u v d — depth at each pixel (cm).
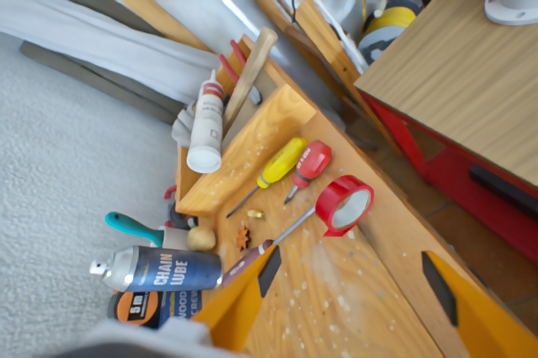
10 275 32.9
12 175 41.4
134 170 62.2
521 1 27.4
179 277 28.5
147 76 67.9
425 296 15.4
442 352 14.0
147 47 65.2
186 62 69.5
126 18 73.5
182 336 6.5
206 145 29.5
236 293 8.8
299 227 25.7
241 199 36.6
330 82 113.2
